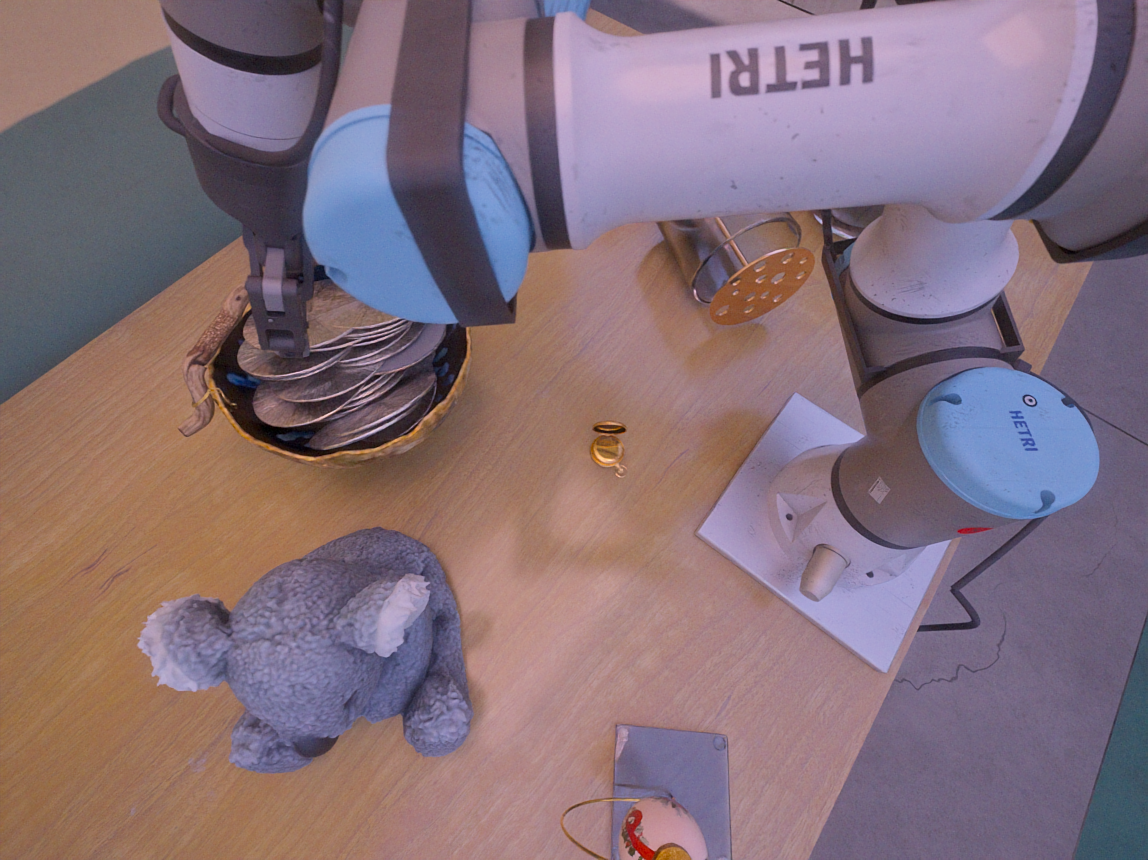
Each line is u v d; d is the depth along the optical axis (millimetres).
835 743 411
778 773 402
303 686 266
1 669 420
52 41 430
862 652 427
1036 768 1034
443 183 116
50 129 460
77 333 577
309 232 133
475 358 549
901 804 1004
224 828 380
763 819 389
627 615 447
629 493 491
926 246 284
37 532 465
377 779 395
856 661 435
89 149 490
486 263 137
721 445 514
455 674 407
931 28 123
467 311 158
